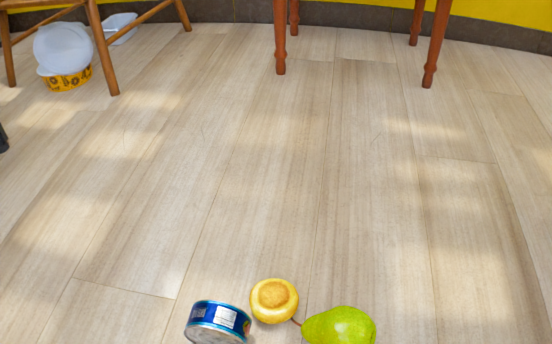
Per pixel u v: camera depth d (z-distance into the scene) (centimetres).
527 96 100.2
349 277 58.4
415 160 78.9
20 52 134.4
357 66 111.1
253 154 80.9
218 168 77.8
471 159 78.9
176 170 77.6
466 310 52.9
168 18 142.3
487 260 59.4
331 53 117.9
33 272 58.7
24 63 125.2
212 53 119.7
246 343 46.8
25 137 88.7
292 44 123.4
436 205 69.1
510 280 56.2
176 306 55.0
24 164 80.5
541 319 50.5
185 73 109.6
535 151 80.9
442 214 67.4
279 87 101.8
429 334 50.6
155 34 135.3
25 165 80.2
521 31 120.3
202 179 75.5
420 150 81.3
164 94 100.8
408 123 88.9
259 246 63.2
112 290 56.8
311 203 70.2
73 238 64.4
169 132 87.6
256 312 50.6
